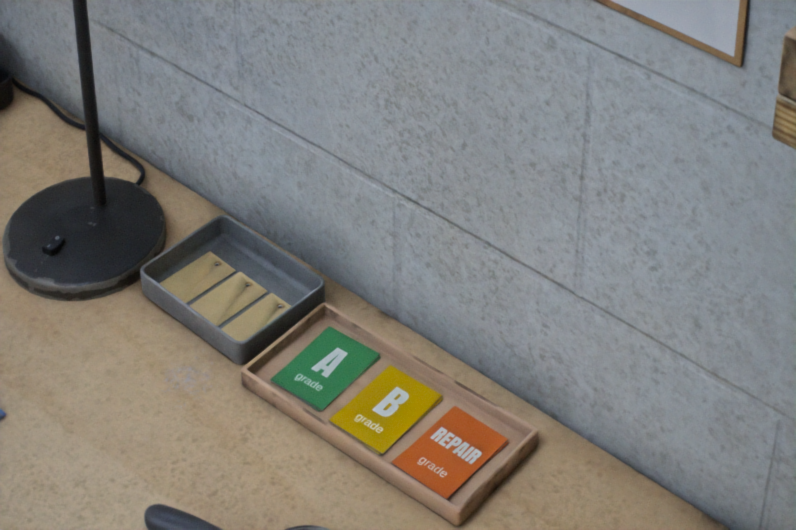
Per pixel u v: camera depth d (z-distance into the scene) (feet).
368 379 4.519
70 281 4.789
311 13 4.496
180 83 5.093
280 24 4.614
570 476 4.247
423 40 4.216
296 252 5.005
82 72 4.787
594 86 3.854
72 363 4.588
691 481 4.154
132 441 4.341
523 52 3.977
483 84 4.123
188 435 4.363
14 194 5.240
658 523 4.111
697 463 4.112
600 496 4.189
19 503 4.150
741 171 3.633
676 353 4.012
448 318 4.603
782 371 3.780
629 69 3.753
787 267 3.645
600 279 4.103
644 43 3.689
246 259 4.953
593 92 3.864
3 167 5.363
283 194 4.933
